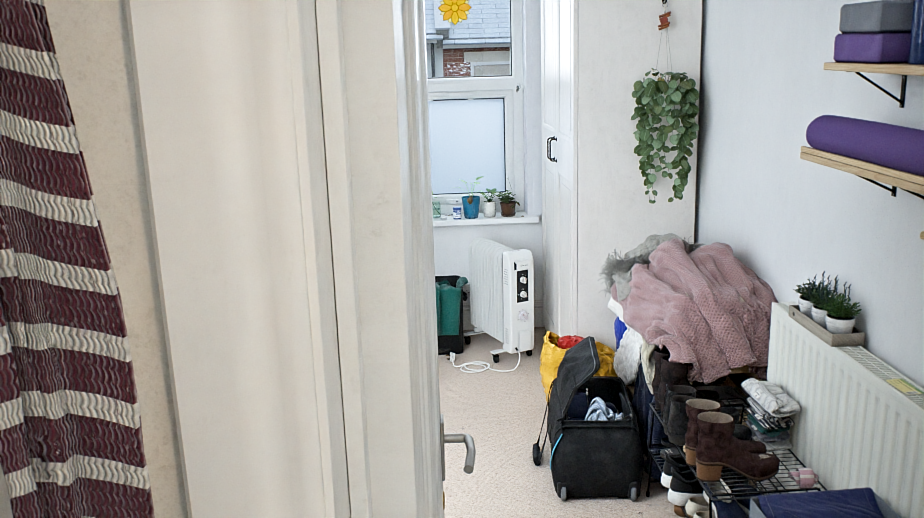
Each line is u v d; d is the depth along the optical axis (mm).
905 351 2277
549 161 4547
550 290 4748
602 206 3898
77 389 332
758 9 3163
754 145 3265
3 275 305
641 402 3430
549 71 4450
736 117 3439
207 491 436
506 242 5105
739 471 2544
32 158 306
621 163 3853
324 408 447
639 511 3140
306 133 411
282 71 394
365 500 540
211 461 432
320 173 461
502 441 3734
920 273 2192
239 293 412
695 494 2767
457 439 1527
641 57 3739
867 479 2303
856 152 2022
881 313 2393
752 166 3295
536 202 5033
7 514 409
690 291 3128
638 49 3730
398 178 564
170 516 458
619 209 3906
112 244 419
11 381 308
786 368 2808
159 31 378
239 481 436
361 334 591
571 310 4052
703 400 2676
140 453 336
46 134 304
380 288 583
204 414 425
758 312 3033
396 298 585
